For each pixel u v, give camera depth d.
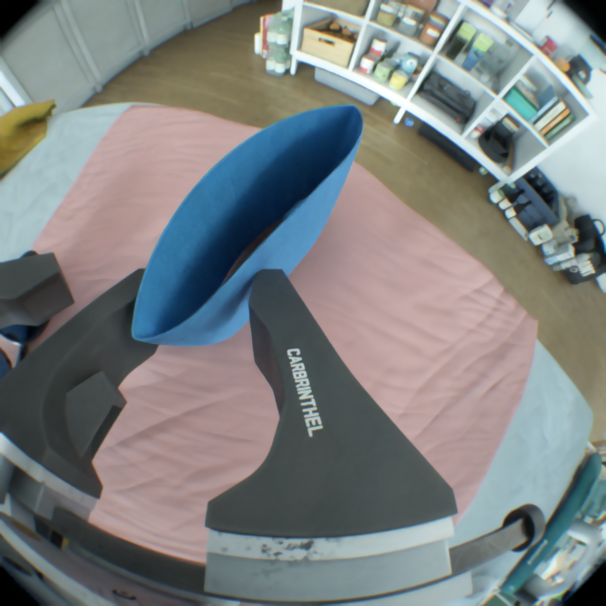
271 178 0.121
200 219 0.095
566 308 1.253
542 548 0.135
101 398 0.057
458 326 0.177
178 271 0.098
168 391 0.151
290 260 0.129
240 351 0.159
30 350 0.137
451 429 0.165
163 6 0.878
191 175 0.173
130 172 0.168
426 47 0.721
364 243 0.178
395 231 0.181
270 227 0.172
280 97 1.222
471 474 0.160
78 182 0.162
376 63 1.038
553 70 0.376
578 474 0.181
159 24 1.027
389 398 0.164
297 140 0.104
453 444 0.164
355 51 0.924
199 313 0.072
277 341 0.064
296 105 1.221
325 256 0.174
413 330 0.173
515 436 0.171
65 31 0.433
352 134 0.104
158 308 0.088
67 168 0.164
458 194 1.241
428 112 1.070
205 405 0.152
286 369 0.057
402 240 0.180
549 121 0.650
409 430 0.162
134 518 0.130
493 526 0.154
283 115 1.200
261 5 1.469
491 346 0.178
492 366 0.176
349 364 0.164
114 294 0.077
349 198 0.182
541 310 1.210
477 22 0.558
